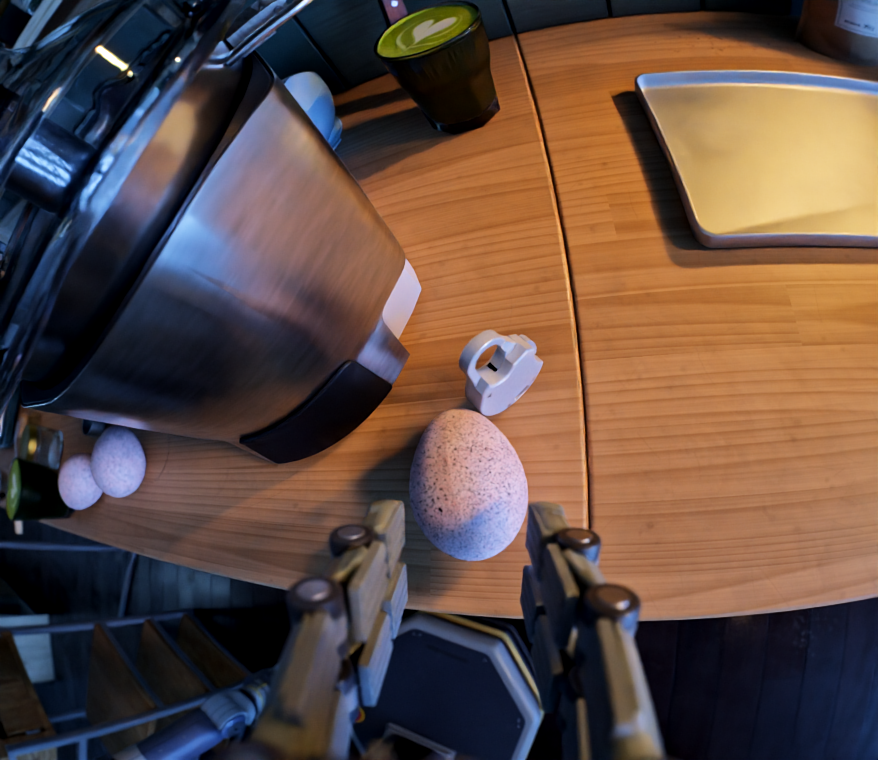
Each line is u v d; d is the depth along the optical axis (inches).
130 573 69.58
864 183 5.90
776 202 7.13
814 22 5.54
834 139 6.31
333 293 7.70
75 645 79.59
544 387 9.10
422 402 10.28
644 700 2.49
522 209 10.12
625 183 9.03
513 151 10.58
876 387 5.75
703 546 7.10
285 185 5.62
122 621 48.02
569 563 4.34
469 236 10.62
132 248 4.56
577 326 9.09
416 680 33.84
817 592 5.78
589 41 10.23
